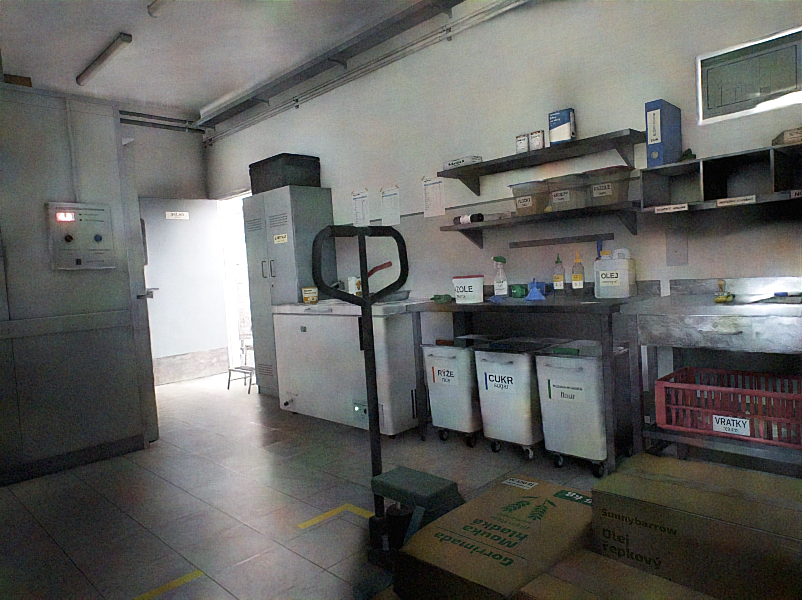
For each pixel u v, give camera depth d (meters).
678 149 2.803
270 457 3.379
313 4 4.161
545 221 3.383
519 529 1.284
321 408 3.998
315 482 2.926
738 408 2.625
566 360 2.748
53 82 5.425
